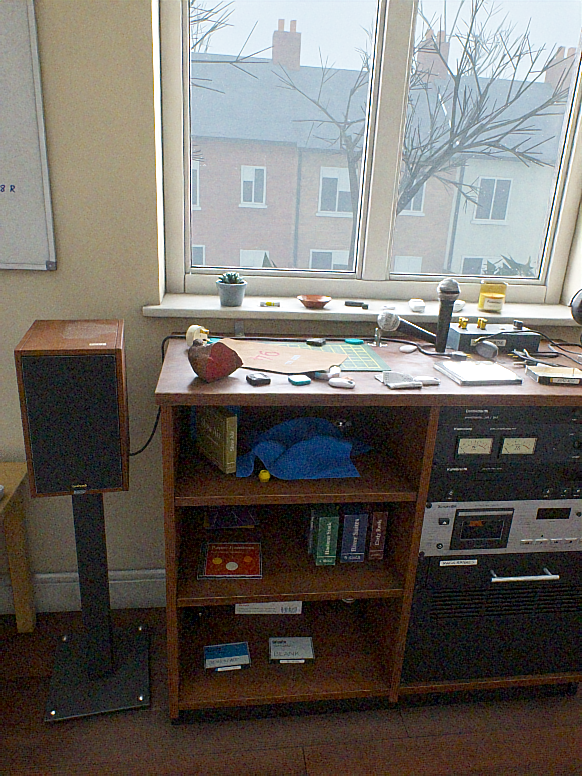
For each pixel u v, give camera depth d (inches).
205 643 57.24
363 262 65.87
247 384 42.87
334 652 57.00
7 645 61.79
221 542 54.71
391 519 53.12
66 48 48.80
